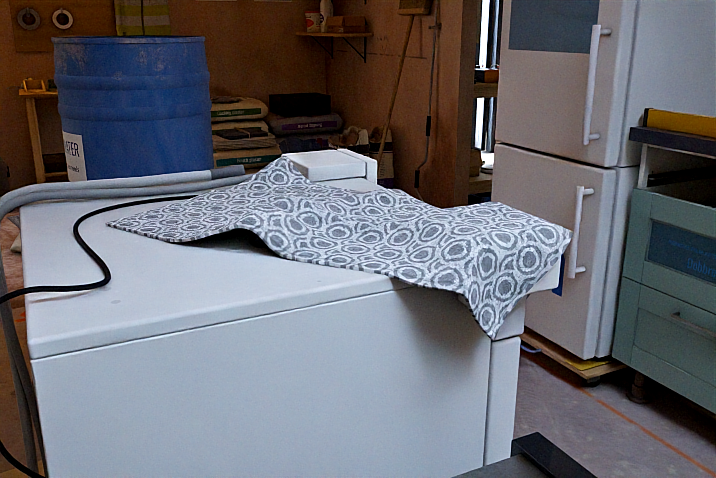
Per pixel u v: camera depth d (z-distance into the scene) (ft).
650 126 6.448
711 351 6.178
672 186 6.895
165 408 2.305
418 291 2.654
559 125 7.105
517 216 2.925
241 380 2.408
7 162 14.854
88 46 6.387
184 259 2.747
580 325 7.220
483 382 2.948
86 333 2.118
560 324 7.502
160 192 3.738
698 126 6.000
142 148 6.677
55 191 3.564
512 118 7.770
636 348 6.950
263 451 2.532
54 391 2.120
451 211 3.005
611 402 7.334
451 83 12.566
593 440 6.668
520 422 6.968
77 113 6.607
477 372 2.915
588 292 7.048
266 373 2.446
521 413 7.128
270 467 2.566
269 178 3.918
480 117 21.307
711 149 5.747
